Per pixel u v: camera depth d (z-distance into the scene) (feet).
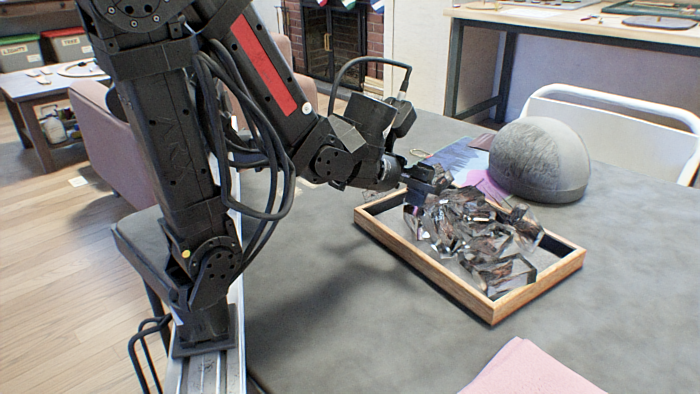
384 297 2.126
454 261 2.313
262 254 2.434
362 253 2.419
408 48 9.363
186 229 1.480
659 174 3.610
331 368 1.790
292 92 1.540
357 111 1.829
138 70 1.194
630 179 3.035
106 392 4.487
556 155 2.686
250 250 1.664
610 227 2.565
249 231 2.624
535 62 9.409
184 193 1.428
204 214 1.488
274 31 15.499
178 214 1.443
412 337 1.915
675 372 1.733
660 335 1.890
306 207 2.835
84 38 13.501
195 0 1.241
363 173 1.883
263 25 1.389
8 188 8.214
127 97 1.257
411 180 2.115
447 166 3.256
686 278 2.185
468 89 9.606
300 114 1.594
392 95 10.149
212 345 1.708
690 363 1.767
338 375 1.761
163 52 1.203
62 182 8.360
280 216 1.536
